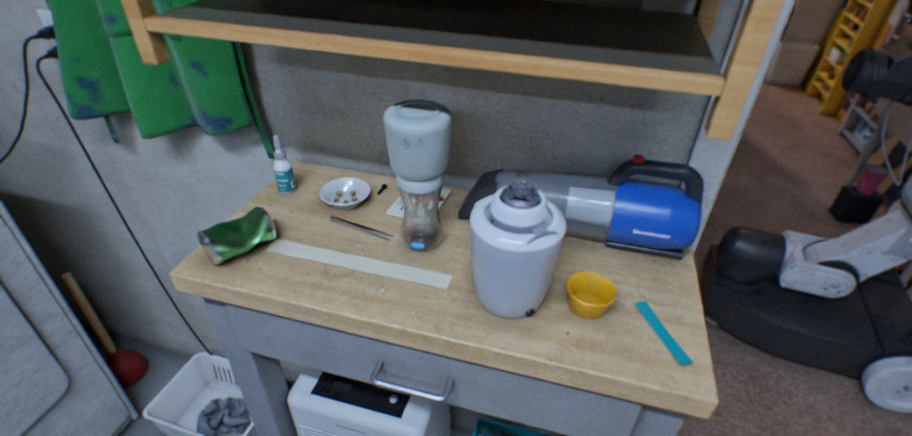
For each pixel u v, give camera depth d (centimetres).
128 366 154.3
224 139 105.3
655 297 71.1
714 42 69.5
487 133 87.3
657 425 67.4
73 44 93.3
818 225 231.2
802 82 376.0
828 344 154.9
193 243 129.2
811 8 352.2
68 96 96.5
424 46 54.3
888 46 129.7
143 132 96.7
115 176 122.3
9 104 117.8
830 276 155.8
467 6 69.6
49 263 155.7
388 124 65.1
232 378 151.7
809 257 164.5
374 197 90.7
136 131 111.2
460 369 69.3
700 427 147.4
